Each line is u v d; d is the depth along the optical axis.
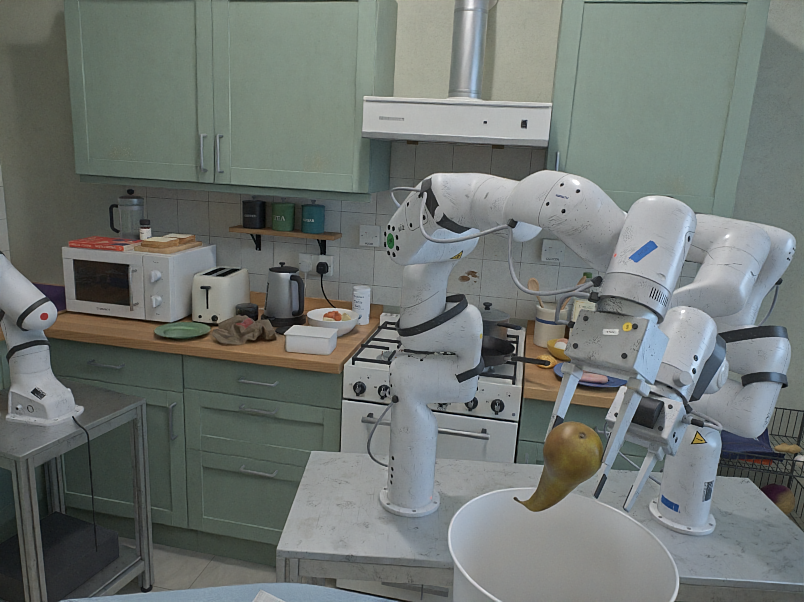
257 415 2.199
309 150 2.209
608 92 1.964
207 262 2.561
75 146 2.392
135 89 2.296
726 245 1.004
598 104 1.978
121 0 2.231
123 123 2.337
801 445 2.384
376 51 2.101
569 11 1.928
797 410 2.328
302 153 2.217
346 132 2.167
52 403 1.871
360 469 1.380
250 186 2.302
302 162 2.225
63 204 2.829
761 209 2.230
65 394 1.918
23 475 1.683
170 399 2.251
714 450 1.176
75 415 1.919
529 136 1.905
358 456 1.438
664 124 1.950
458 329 1.130
